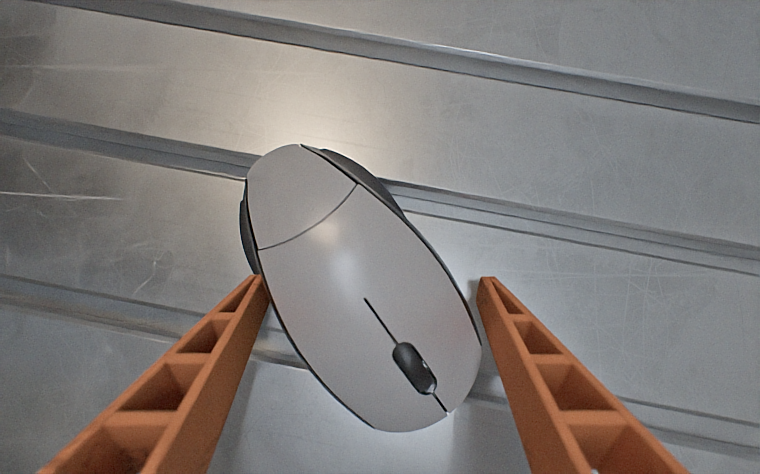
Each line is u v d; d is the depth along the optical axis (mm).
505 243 113
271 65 126
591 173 118
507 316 84
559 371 72
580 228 127
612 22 131
